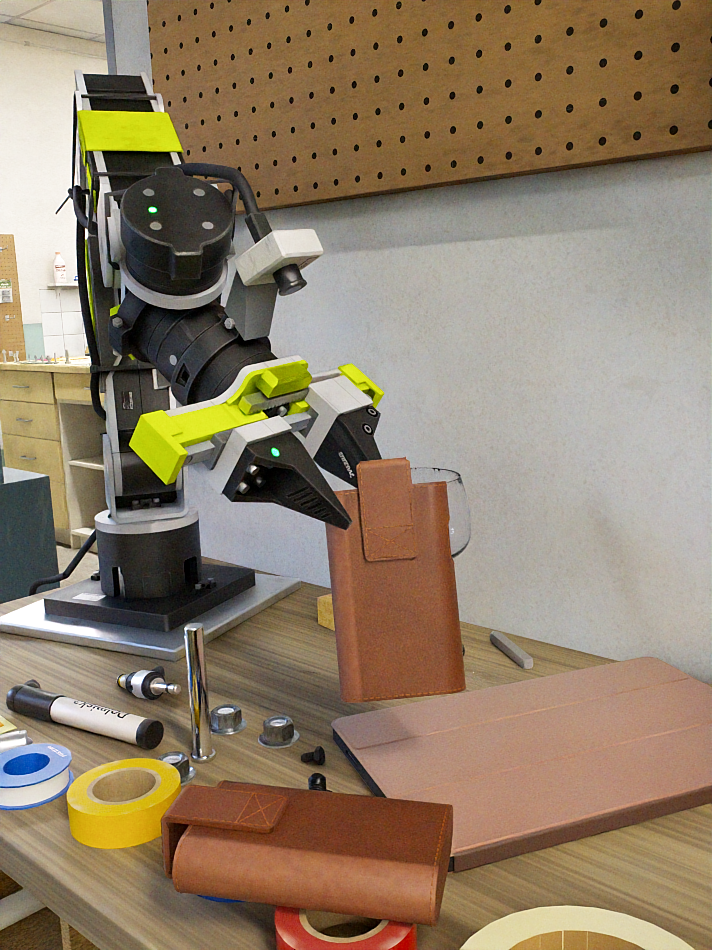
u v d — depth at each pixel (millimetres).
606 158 636
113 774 531
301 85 814
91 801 502
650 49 604
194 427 491
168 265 503
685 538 665
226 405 520
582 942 378
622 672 661
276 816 424
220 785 456
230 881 399
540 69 658
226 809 430
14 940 839
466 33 694
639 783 512
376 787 527
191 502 1061
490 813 488
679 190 629
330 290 861
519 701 621
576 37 636
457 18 697
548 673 693
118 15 1009
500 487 767
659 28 598
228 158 893
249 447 485
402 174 755
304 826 420
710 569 657
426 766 540
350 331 853
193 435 485
